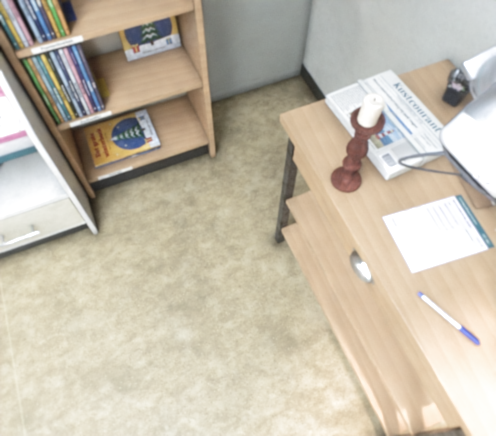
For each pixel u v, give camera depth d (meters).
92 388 1.603
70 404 1.578
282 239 1.850
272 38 2.057
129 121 2.010
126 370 1.631
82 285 1.792
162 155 1.949
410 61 1.487
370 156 1.135
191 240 1.881
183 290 1.775
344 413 1.551
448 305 0.957
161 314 1.730
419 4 1.357
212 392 1.590
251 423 1.540
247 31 1.967
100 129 1.990
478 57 0.823
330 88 2.088
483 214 1.062
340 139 1.176
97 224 1.925
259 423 1.540
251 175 2.035
